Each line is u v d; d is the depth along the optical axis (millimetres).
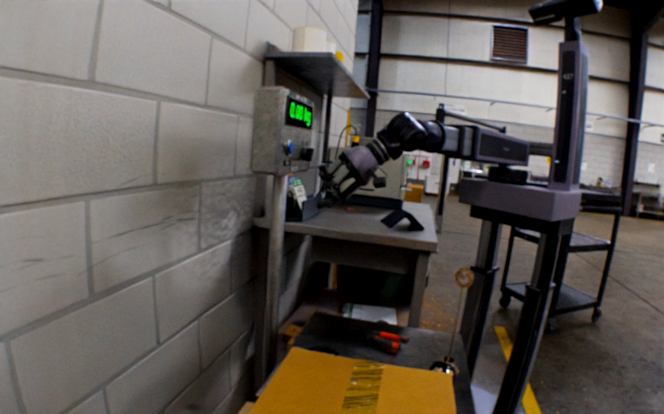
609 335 2287
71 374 605
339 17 2335
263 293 1397
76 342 621
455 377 879
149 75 761
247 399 1519
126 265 761
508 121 11385
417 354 995
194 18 881
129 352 778
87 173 630
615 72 10165
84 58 580
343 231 1269
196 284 1055
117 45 652
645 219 9951
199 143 998
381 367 603
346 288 2358
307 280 2302
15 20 430
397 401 510
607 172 10621
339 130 2710
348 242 1353
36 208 527
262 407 477
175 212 928
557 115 1100
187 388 1036
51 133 539
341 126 2762
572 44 1034
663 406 1390
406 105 12217
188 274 1009
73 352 613
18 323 493
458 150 929
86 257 646
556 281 2298
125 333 764
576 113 1045
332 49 1447
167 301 919
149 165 806
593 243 2431
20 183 490
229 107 1134
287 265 1887
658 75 9698
